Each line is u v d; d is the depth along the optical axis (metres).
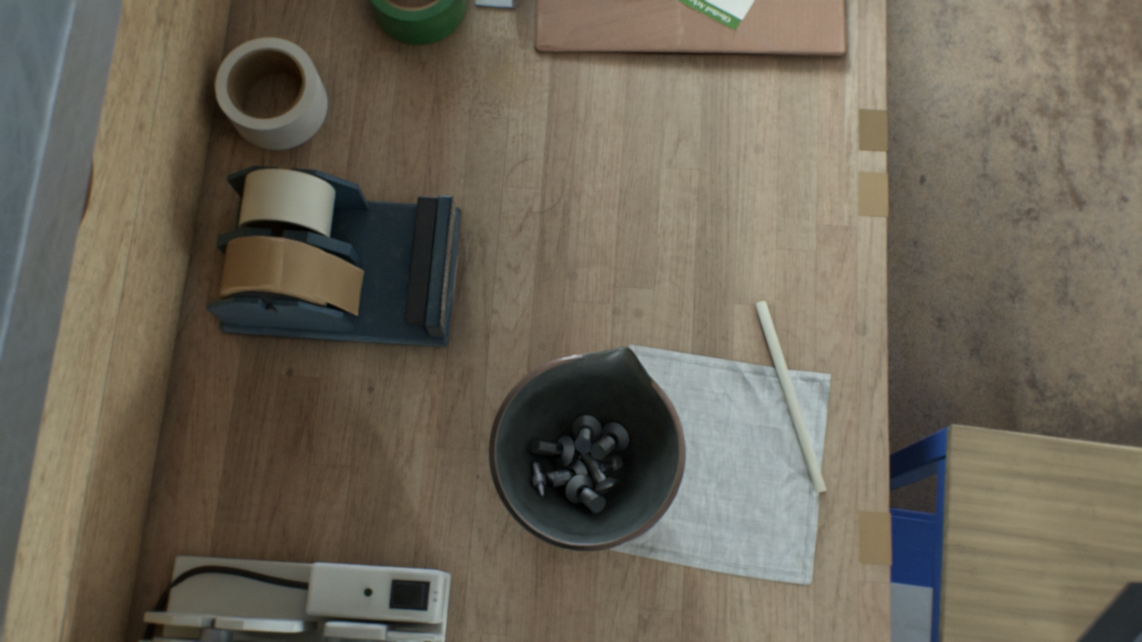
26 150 0.286
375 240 1.102
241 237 1.014
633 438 1.037
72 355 0.877
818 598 1.031
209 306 1.023
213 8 1.141
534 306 1.107
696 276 1.115
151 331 1.033
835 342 1.096
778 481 1.058
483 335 1.099
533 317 1.104
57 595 0.877
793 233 1.127
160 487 1.060
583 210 1.134
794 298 1.108
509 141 1.154
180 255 1.093
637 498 1.002
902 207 2.092
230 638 0.917
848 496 1.056
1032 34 2.188
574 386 1.018
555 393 1.018
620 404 1.026
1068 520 1.094
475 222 1.131
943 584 1.084
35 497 0.831
